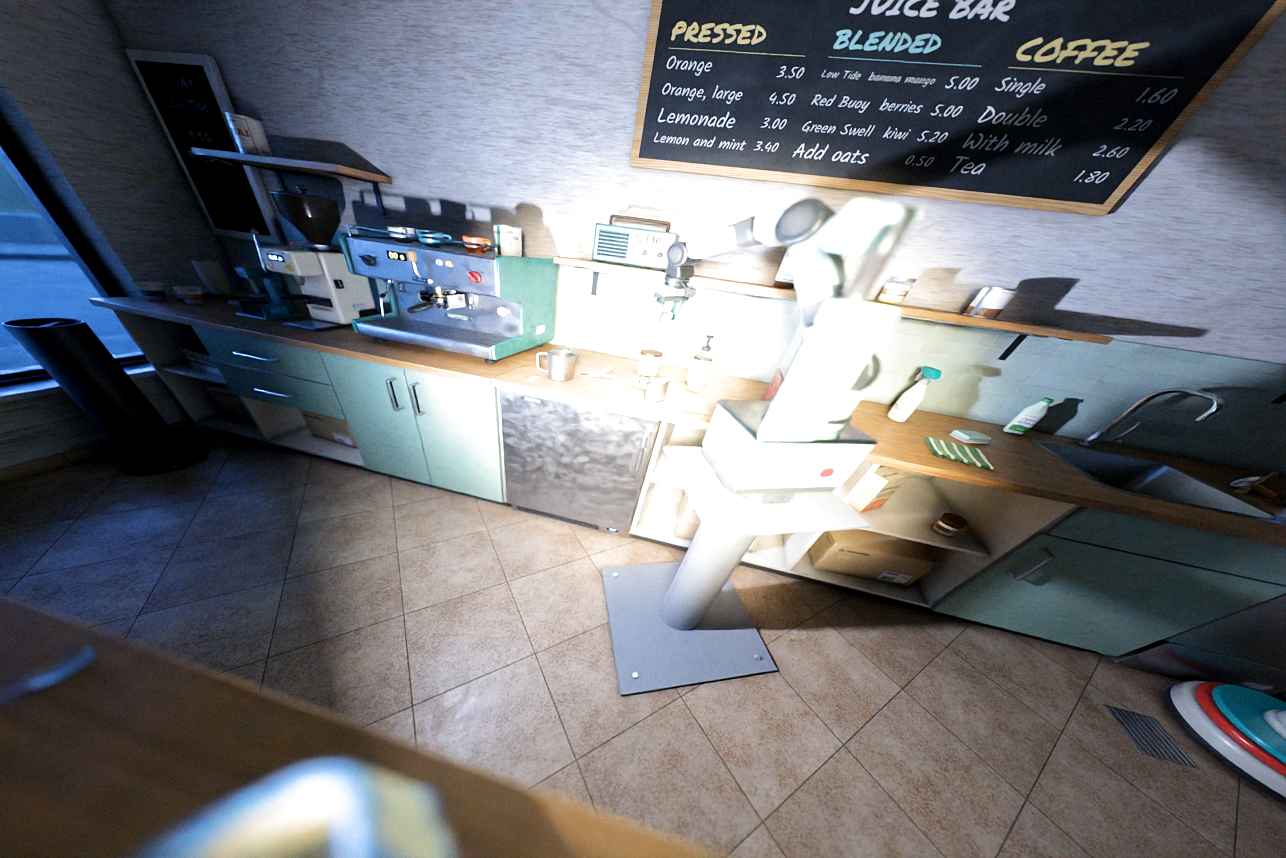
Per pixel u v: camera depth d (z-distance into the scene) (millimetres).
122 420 1536
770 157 1153
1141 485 1333
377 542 1478
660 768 940
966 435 1244
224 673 1008
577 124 1240
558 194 1378
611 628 1257
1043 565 1122
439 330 1423
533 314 1458
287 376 1504
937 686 1228
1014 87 956
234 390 1645
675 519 1703
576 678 1109
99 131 1444
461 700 1020
